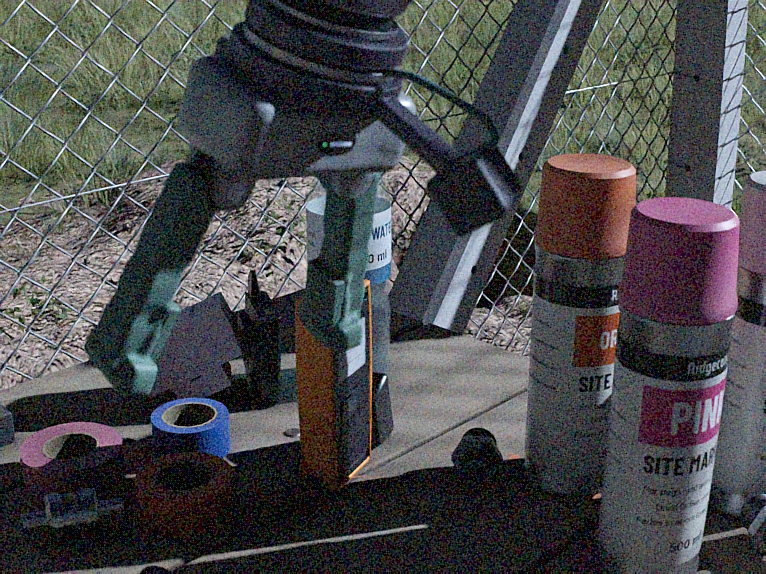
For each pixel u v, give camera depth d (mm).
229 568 627
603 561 617
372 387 749
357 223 455
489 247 1616
